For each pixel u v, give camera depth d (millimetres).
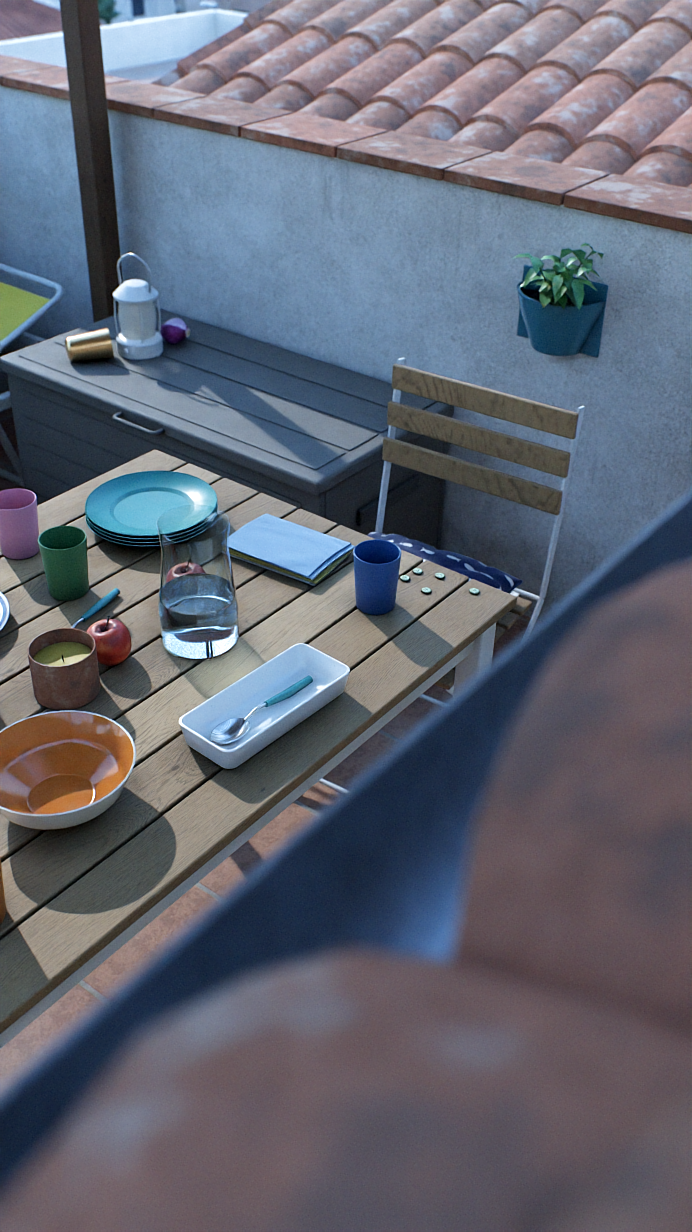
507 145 3831
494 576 2306
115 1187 197
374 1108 198
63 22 3053
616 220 2498
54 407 3078
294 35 4663
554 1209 169
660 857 269
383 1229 172
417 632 1773
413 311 2924
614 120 3734
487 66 4144
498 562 3109
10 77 3423
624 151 3646
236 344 3210
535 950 279
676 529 576
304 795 2552
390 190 2812
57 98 3366
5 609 1772
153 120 3178
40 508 2060
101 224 3308
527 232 2638
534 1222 167
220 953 365
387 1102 199
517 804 300
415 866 430
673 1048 215
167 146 3188
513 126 3848
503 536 3061
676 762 284
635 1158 157
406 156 2760
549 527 2957
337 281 3030
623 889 272
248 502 2091
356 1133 192
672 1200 148
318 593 1856
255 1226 180
